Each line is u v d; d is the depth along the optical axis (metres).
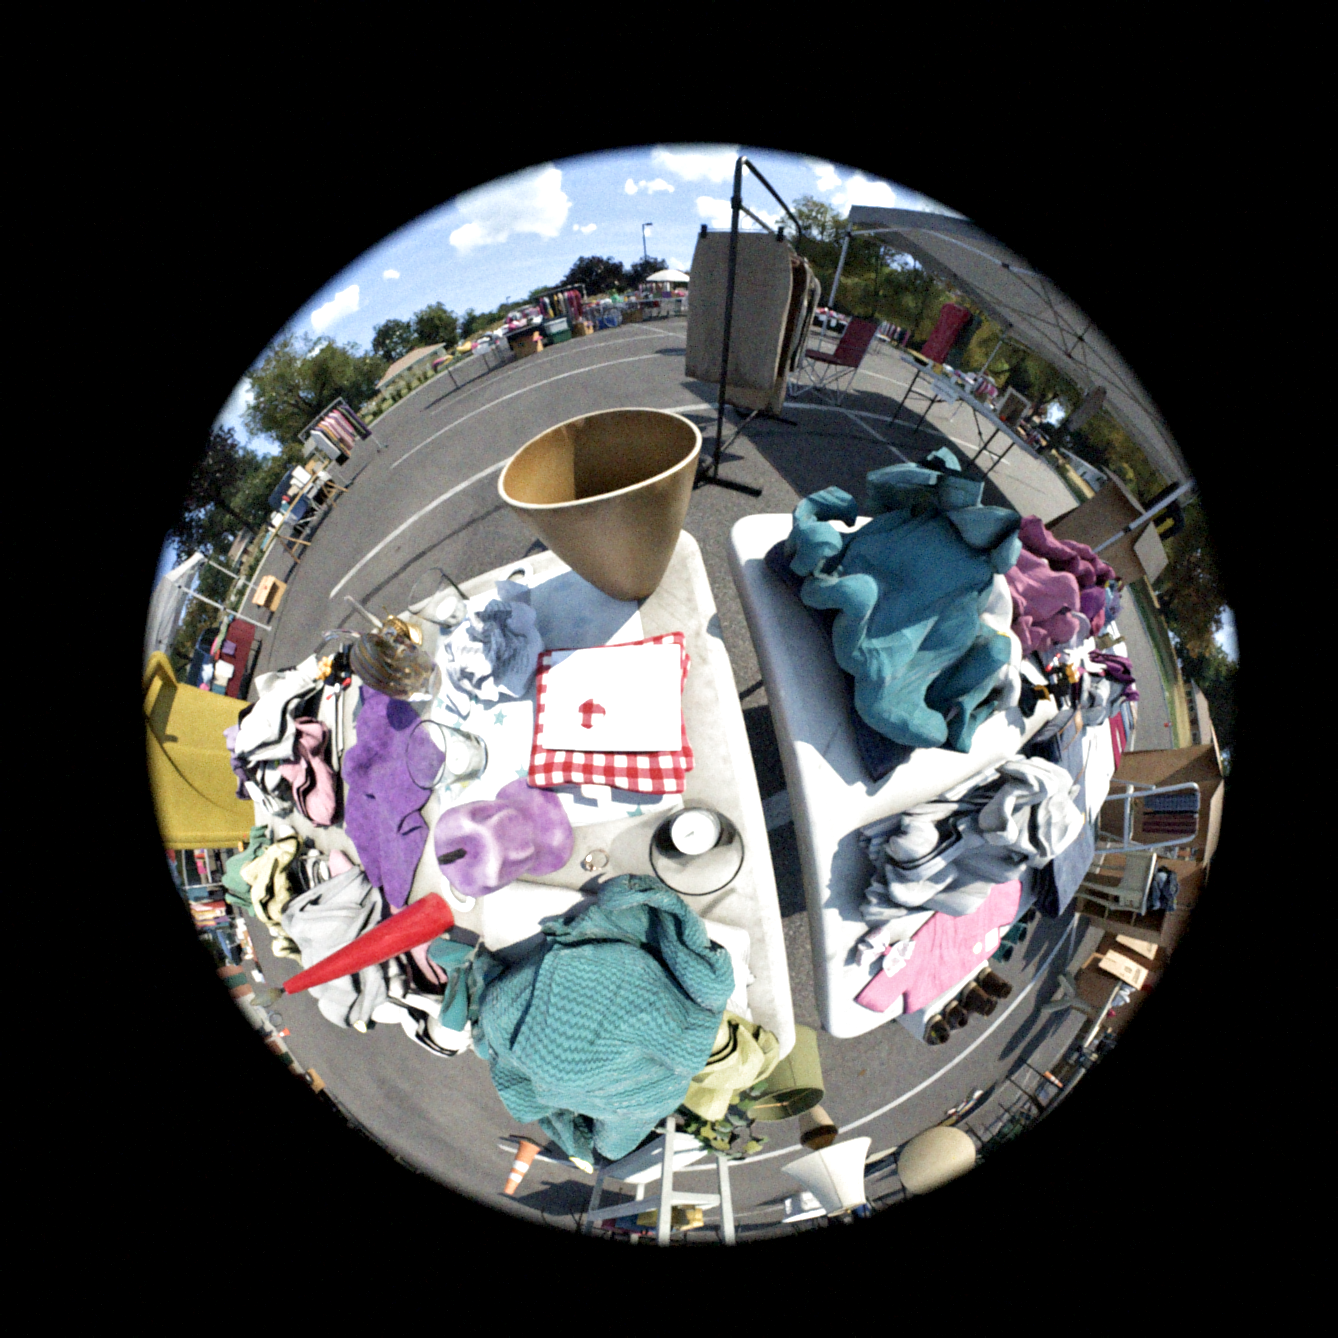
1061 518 0.715
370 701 0.223
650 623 0.269
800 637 0.266
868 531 0.220
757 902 0.205
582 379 1.772
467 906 0.186
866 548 0.213
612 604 0.274
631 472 0.204
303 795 0.147
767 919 0.200
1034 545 0.197
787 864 0.745
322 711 0.217
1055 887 0.123
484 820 0.133
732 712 0.248
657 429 0.159
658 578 0.244
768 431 1.315
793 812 0.260
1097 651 0.225
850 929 0.192
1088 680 0.214
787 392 1.591
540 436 0.138
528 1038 0.071
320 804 0.161
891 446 1.397
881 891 0.170
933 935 0.175
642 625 0.269
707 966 0.126
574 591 0.279
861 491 1.170
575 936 0.159
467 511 1.162
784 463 1.205
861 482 1.197
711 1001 0.107
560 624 0.270
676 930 0.153
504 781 0.230
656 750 0.205
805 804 0.231
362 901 0.131
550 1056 0.063
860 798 0.227
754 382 0.637
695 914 0.163
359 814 0.184
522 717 0.246
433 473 1.388
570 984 0.115
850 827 0.220
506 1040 0.070
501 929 0.170
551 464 0.164
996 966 0.494
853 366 1.155
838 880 0.208
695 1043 0.089
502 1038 0.070
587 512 0.120
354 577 1.120
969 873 0.144
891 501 0.234
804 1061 0.390
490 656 0.229
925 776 0.229
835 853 0.215
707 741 0.242
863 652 0.191
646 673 0.215
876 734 0.224
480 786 0.227
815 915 0.211
